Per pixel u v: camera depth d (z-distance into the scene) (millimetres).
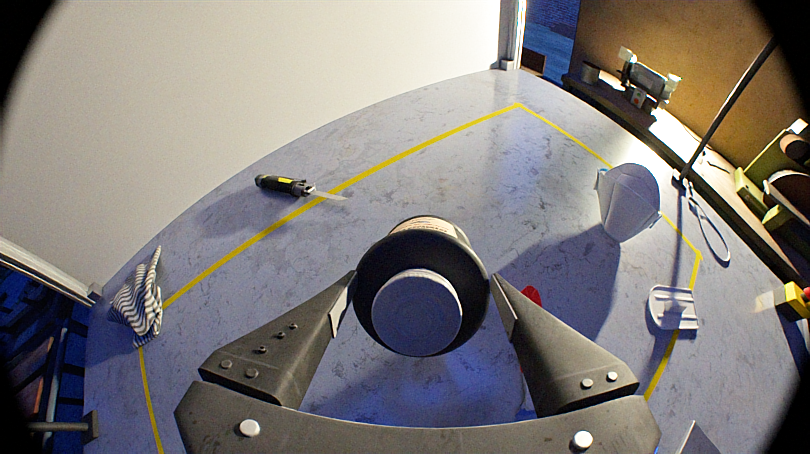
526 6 5311
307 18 397
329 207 461
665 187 445
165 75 287
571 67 1240
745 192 421
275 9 342
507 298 132
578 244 382
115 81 216
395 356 315
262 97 473
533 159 502
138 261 431
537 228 406
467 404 272
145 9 178
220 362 74
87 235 307
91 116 212
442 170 493
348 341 329
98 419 200
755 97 359
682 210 400
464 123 583
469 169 491
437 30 586
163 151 382
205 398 53
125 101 253
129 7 158
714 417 155
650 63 746
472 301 162
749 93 374
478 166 495
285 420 53
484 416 260
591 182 459
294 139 599
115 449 177
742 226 400
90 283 354
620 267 348
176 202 476
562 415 52
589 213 415
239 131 491
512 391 274
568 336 92
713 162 568
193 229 467
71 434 560
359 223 436
